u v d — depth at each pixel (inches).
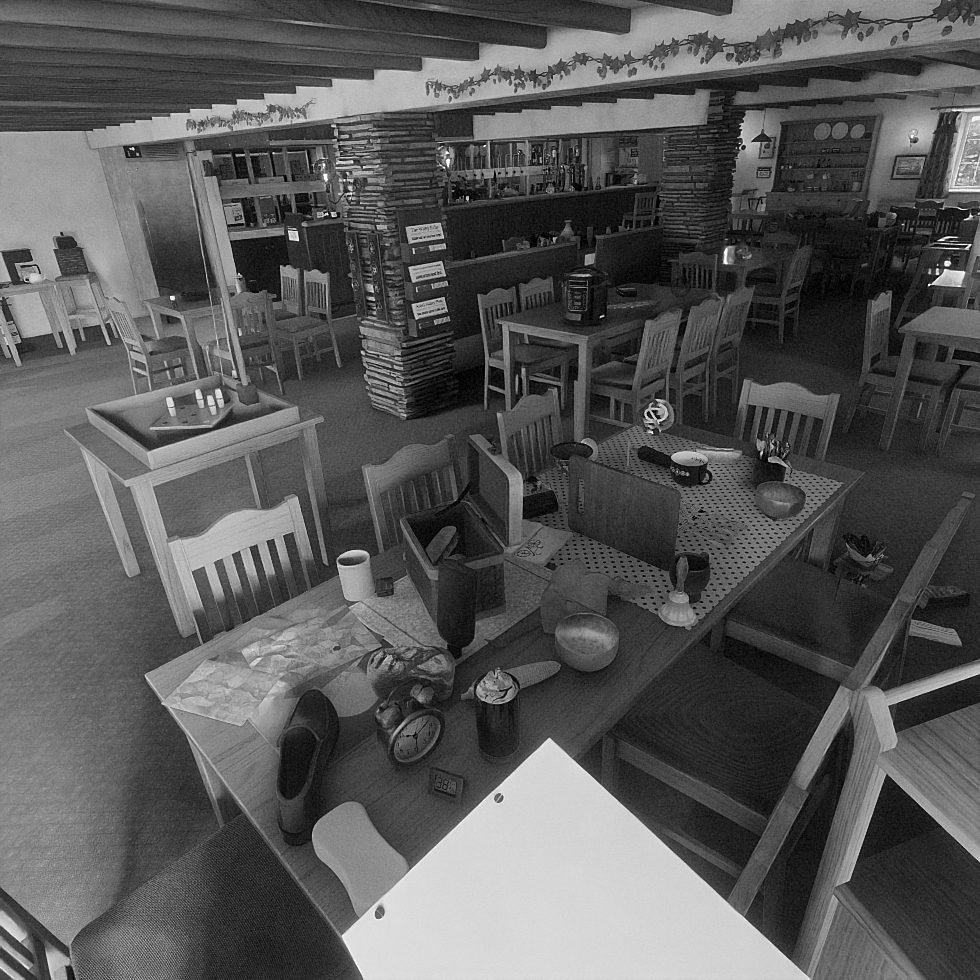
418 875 20.19
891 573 110.51
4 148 274.64
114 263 315.62
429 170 165.39
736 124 254.85
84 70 125.88
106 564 123.37
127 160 278.18
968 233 267.61
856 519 126.65
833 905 41.96
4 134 273.29
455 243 347.59
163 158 287.54
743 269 224.77
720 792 56.20
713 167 251.31
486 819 21.04
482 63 127.17
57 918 65.03
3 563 125.25
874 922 38.89
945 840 43.22
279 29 99.75
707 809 72.73
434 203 169.46
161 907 47.72
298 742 46.46
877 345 157.91
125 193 288.82
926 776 34.08
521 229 379.40
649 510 62.84
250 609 108.97
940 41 78.89
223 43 110.64
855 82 217.20
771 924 57.73
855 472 81.45
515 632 56.92
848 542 111.19
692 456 81.07
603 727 47.22
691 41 97.26
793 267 226.09
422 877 20.11
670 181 265.84
